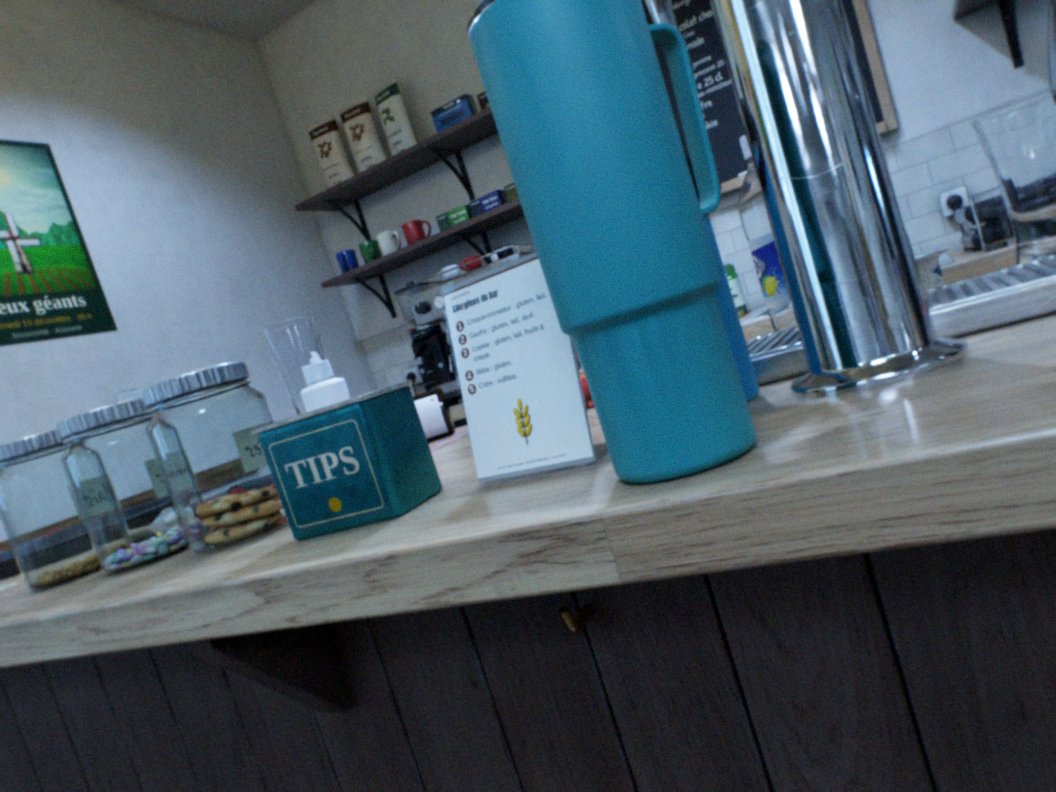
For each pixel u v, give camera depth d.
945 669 0.440
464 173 2.968
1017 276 0.600
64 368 2.234
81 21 2.558
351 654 0.647
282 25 3.192
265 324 2.934
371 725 0.654
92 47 2.570
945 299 0.577
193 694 0.754
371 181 2.984
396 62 2.998
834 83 0.461
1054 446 0.288
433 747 0.628
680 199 0.379
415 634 0.611
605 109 0.365
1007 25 2.145
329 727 0.678
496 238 2.972
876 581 0.447
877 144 0.473
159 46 2.813
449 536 0.428
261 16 3.083
